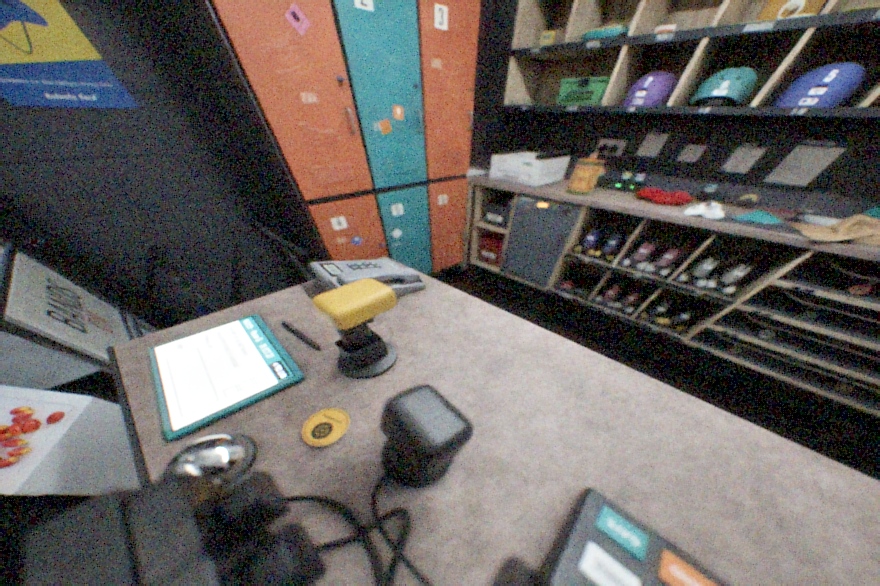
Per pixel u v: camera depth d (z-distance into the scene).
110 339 0.891
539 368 0.447
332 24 0.854
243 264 1.500
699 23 1.111
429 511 0.285
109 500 0.167
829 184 1.165
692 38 0.976
